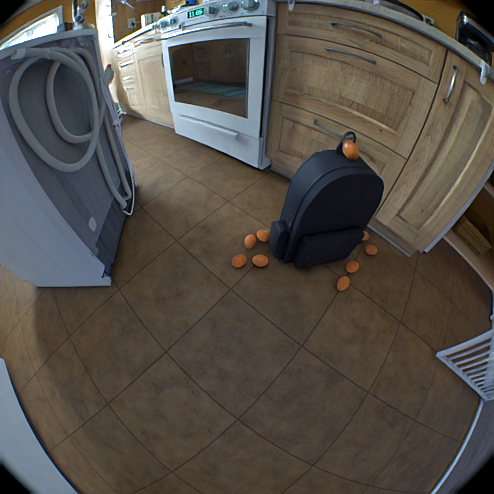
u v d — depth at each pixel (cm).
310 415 44.8
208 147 123.9
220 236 82.1
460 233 63.2
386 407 42.3
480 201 60.6
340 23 30.0
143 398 46.1
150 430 39.9
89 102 42.1
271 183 102.2
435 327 56.7
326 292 68.8
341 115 58.5
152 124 155.4
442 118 32.0
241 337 59.9
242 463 35.6
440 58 18.4
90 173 55.0
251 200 94.4
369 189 49.5
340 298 67.3
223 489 28.7
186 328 60.9
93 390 44.2
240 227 84.9
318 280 71.5
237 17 45.4
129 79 125.6
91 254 55.3
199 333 60.2
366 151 61.1
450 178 41.2
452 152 35.8
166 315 63.0
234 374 53.1
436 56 19.0
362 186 48.0
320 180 47.9
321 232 63.0
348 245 65.1
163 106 123.7
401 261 76.3
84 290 65.4
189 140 130.8
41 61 15.9
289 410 46.2
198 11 47.1
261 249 78.9
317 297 67.7
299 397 48.5
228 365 54.7
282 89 66.0
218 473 32.9
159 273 71.9
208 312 64.3
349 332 59.9
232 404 47.5
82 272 57.4
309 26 39.1
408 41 22.5
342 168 45.8
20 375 36.4
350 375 51.3
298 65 54.1
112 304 63.5
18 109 15.6
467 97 19.9
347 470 29.9
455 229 65.3
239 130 89.8
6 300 55.0
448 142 35.3
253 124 82.0
